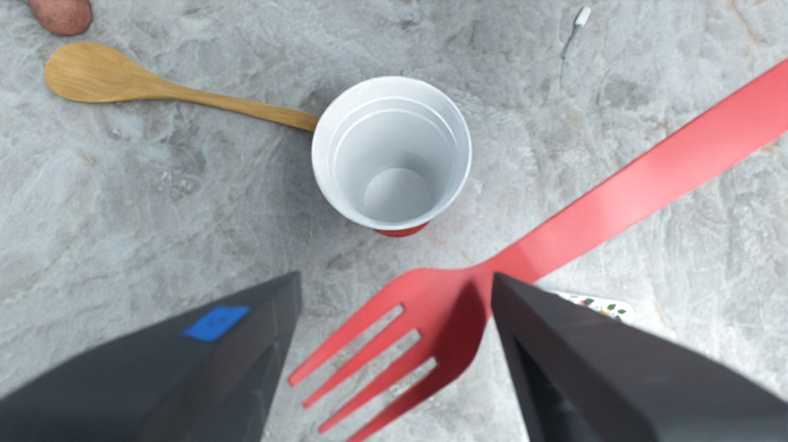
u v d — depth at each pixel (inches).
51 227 16.40
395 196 16.00
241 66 17.05
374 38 17.00
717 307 15.02
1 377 15.65
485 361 15.06
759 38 16.37
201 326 3.99
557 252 5.87
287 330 5.31
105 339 15.70
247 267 15.88
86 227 16.34
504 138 16.20
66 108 17.08
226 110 16.81
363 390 5.13
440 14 17.04
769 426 2.77
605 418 3.28
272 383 4.94
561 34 16.71
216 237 16.09
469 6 17.04
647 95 16.22
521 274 5.91
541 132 16.18
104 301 15.90
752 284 15.08
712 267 15.22
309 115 16.17
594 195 5.91
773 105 6.06
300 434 14.95
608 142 16.02
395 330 5.52
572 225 5.89
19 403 2.89
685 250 15.34
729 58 16.30
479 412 14.82
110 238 16.24
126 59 16.76
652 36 16.55
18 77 17.36
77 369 3.29
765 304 14.97
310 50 17.04
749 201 15.50
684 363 3.43
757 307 14.97
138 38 17.40
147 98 16.58
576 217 5.89
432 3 17.12
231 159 16.51
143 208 16.36
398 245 15.77
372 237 15.85
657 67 16.37
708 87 16.17
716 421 2.80
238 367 4.08
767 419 2.81
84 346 15.69
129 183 16.53
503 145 16.16
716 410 2.88
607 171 15.86
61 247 16.27
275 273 15.80
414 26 17.01
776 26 16.41
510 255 5.92
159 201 16.38
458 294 5.90
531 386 4.67
